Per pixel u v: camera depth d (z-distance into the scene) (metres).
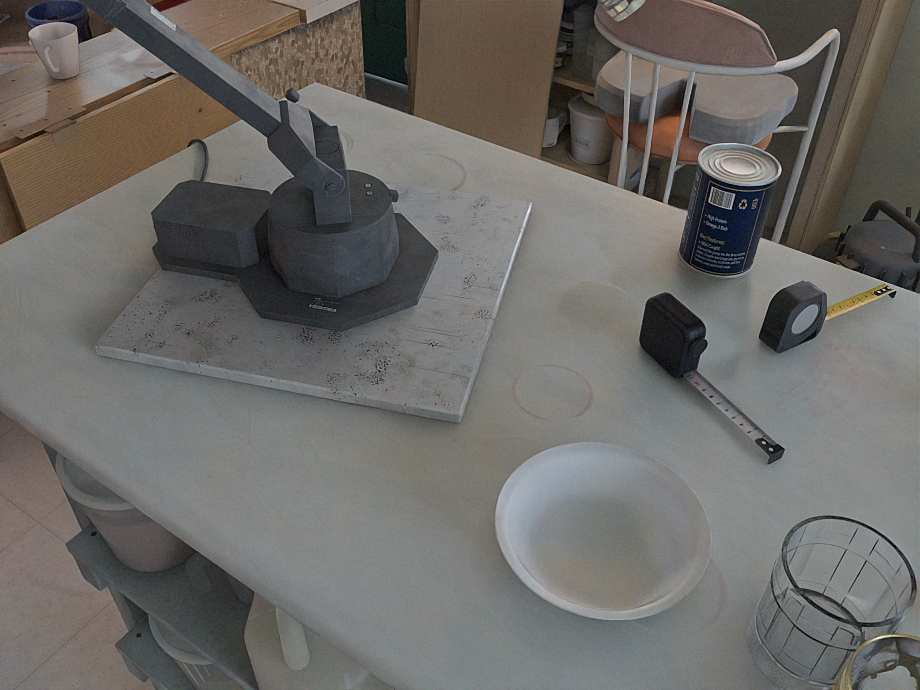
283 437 0.755
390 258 0.894
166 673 1.244
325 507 0.699
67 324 0.862
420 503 0.704
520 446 0.753
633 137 1.933
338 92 1.267
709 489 0.722
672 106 1.954
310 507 0.699
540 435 0.764
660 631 0.622
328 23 2.427
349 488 0.714
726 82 1.933
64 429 0.759
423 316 0.862
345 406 0.785
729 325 0.884
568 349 0.850
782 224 2.241
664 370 0.831
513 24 2.423
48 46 1.863
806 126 2.061
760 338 0.858
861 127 2.418
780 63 1.715
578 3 2.860
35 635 1.758
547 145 2.693
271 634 0.885
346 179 0.808
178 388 0.797
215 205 0.907
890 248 2.017
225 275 0.894
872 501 0.715
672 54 1.712
